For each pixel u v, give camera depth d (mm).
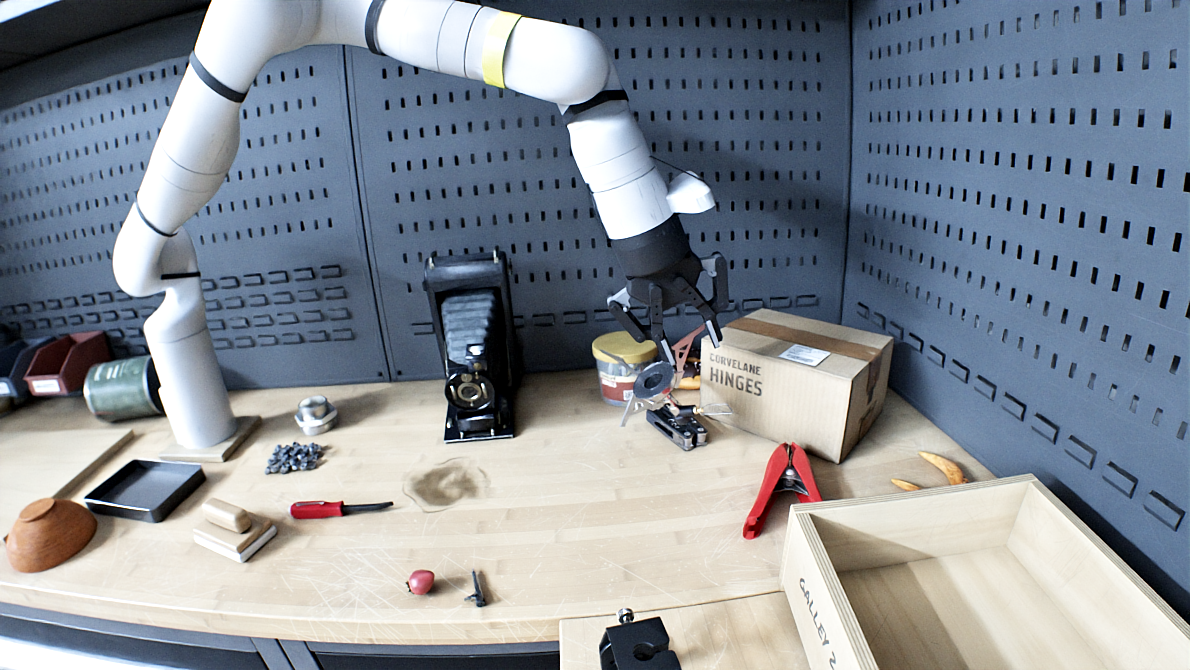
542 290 883
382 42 449
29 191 798
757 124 819
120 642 444
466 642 436
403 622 424
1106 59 346
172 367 631
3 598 402
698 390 836
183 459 659
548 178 825
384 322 879
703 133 818
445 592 459
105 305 820
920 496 405
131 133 727
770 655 375
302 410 734
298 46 463
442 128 786
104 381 728
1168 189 310
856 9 746
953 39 546
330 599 443
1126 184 351
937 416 665
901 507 406
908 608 378
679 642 398
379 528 547
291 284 844
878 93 733
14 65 655
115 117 714
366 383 917
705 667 372
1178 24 271
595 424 754
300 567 481
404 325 884
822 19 766
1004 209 512
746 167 841
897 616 372
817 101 811
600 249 868
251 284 833
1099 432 396
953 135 582
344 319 871
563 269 875
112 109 709
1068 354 436
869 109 766
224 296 839
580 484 621
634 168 482
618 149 471
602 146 469
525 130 798
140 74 697
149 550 481
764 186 853
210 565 471
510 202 832
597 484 619
